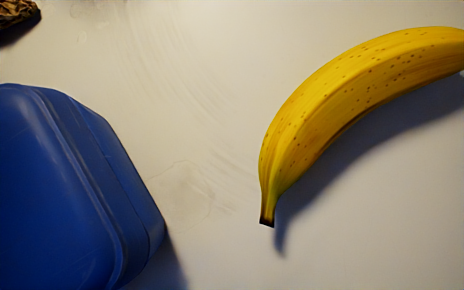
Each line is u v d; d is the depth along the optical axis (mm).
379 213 198
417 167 196
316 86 175
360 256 199
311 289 203
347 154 203
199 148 220
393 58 164
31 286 153
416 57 165
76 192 154
